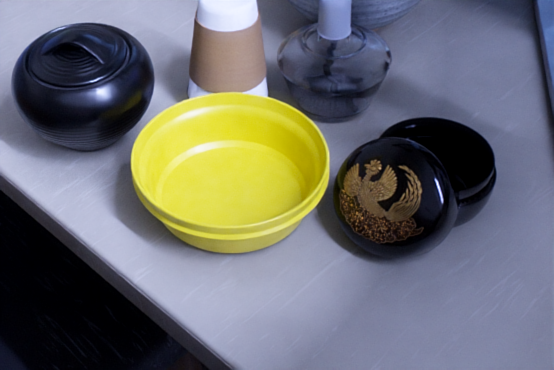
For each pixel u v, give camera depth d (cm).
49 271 106.4
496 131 74.1
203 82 77.4
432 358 59.8
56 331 100.1
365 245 65.3
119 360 97.2
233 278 67.0
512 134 73.6
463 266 64.8
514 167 71.0
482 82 78.6
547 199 68.2
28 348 98.9
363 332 62.0
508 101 76.4
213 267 68.0
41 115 74.1
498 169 71.1
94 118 73.0
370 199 64.9
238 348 62.5
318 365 60.7
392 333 61.6
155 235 71.2
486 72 79.5
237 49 74.9
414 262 65.7
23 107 75.4
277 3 91.6
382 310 63.1
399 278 64.9
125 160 78.0
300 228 69.6
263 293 65.6
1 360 98.2
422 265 65.4
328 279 65.7
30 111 74.8
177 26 91.2
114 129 74.3
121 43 76.3
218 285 66.7
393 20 81.8
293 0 83.2
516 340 59.9
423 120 70.1
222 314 64.8
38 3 98.0
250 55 75.6
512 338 60.0
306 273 66.4
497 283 63.4
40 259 108.0
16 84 76.2
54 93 73.4
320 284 65.5
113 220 73.0
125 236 71.6
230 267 67.8
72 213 74.3
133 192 75.0
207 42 75.4
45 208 75.4
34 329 100.6
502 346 59.7
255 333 63.2
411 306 63.0
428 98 78.1
